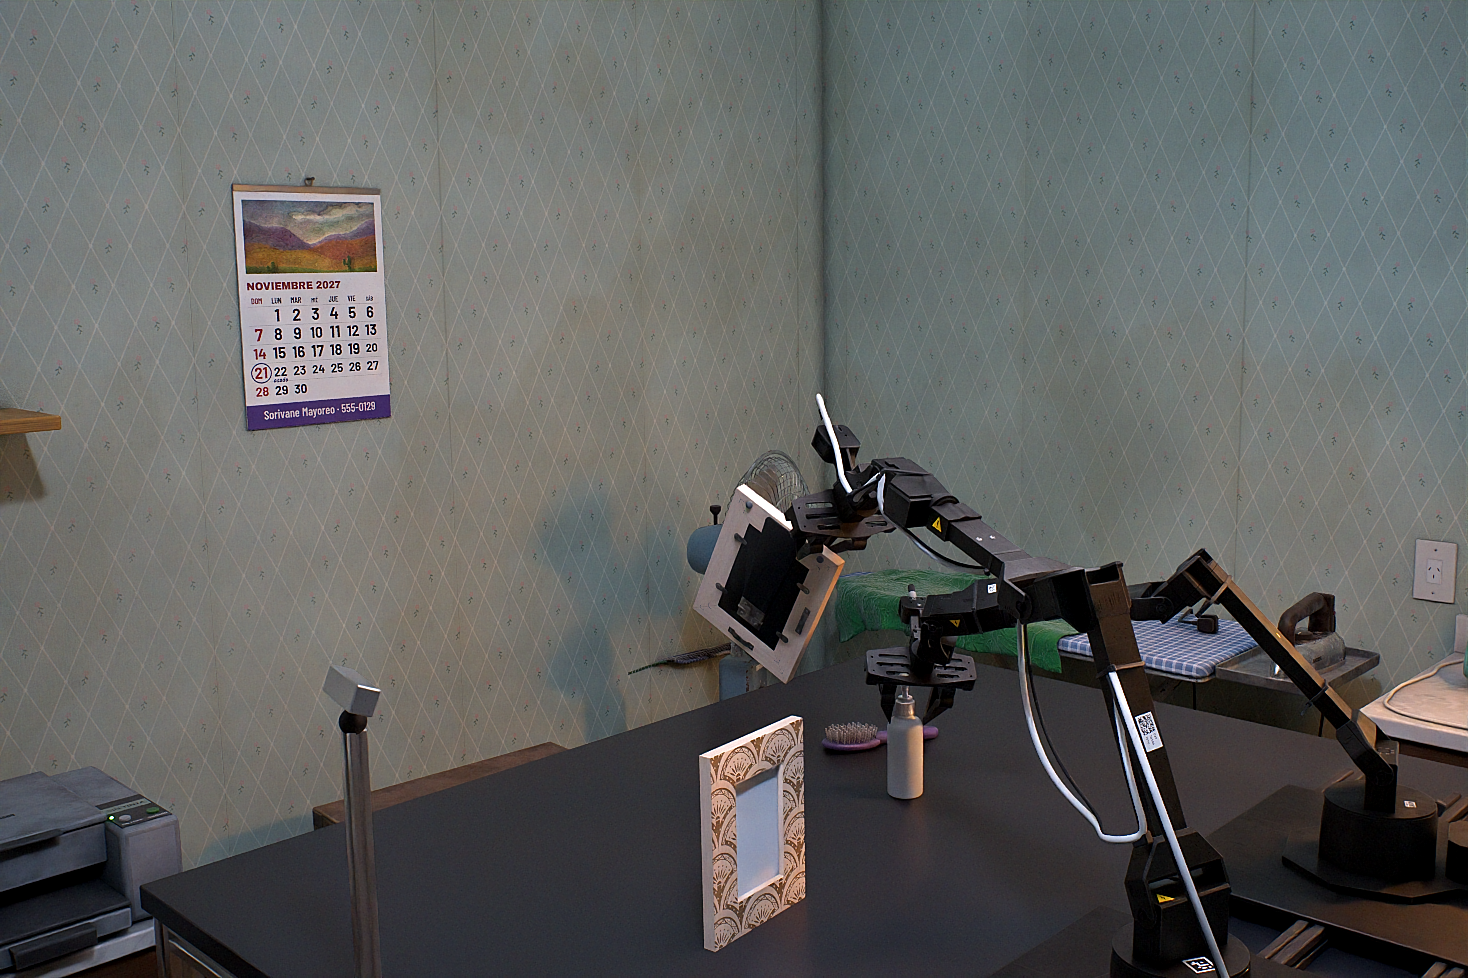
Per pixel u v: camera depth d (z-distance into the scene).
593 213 3.099
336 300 2.670
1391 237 2.657
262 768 2.657
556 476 3.095
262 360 2.575
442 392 2.865
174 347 2.461
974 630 1.841
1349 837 1.623
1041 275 3.202
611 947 1.572
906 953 1.549
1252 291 2.861
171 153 2.424
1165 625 2.853
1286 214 2.793
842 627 3.267
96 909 2.007
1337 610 2.813
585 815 1.957
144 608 2.466
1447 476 2.636
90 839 2.060
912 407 3.503
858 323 3.593
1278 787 2.020
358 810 1.404
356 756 1.397
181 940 1.720
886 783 2.063
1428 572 2.673
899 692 2.505
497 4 2.869
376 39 2.683
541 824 1.927
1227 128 2.857
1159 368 3.025
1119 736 1.294
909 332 3.483
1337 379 2.760
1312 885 1.616
